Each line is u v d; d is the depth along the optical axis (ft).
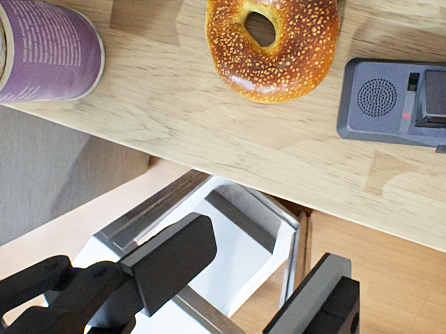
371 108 0.846
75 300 0.363
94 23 1.026
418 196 0.942
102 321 0.404
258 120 0.987
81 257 1.637
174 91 1.020
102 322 0.405
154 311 0.434
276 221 3.487
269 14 0.877
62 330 0.326
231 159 1.027
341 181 0.975
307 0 0.810
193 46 0.982
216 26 0.884
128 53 1.024
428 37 0.861
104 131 1.091
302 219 3.613
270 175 1.013
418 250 3.746
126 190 4.312
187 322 1.591
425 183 0.932
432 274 3.768
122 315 0.406
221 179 3.514
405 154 0.927
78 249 4.638
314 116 0.954
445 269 3.729
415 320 3.909
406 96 0.825
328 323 0.316
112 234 1.691
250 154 1.012
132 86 1.042
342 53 0.908
